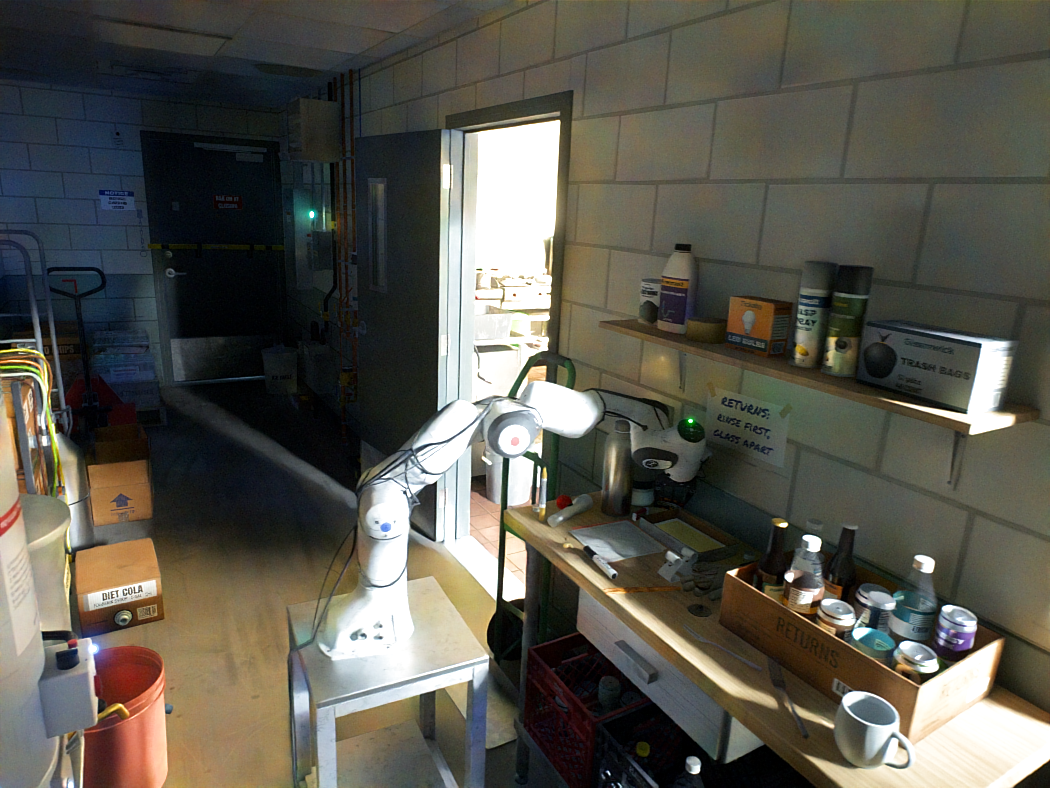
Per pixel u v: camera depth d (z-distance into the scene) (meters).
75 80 5.047
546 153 6.293
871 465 1.486
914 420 1.396
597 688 2.244
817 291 1.400
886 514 1.468
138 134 5.636
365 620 1.570
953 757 1.107
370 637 1.585
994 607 1.296
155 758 2.008
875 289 1.441
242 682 2.515
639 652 1.469
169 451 4.686
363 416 4.106
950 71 1.275
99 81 4.912
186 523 3.690
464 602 3.085
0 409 1.182
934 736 1.150
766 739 1.160
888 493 1.459
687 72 1.840
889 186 1.395
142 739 1.945
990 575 1.297
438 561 3.425
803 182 1.567
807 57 1.526
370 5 2.708
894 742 1.051
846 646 1.185
